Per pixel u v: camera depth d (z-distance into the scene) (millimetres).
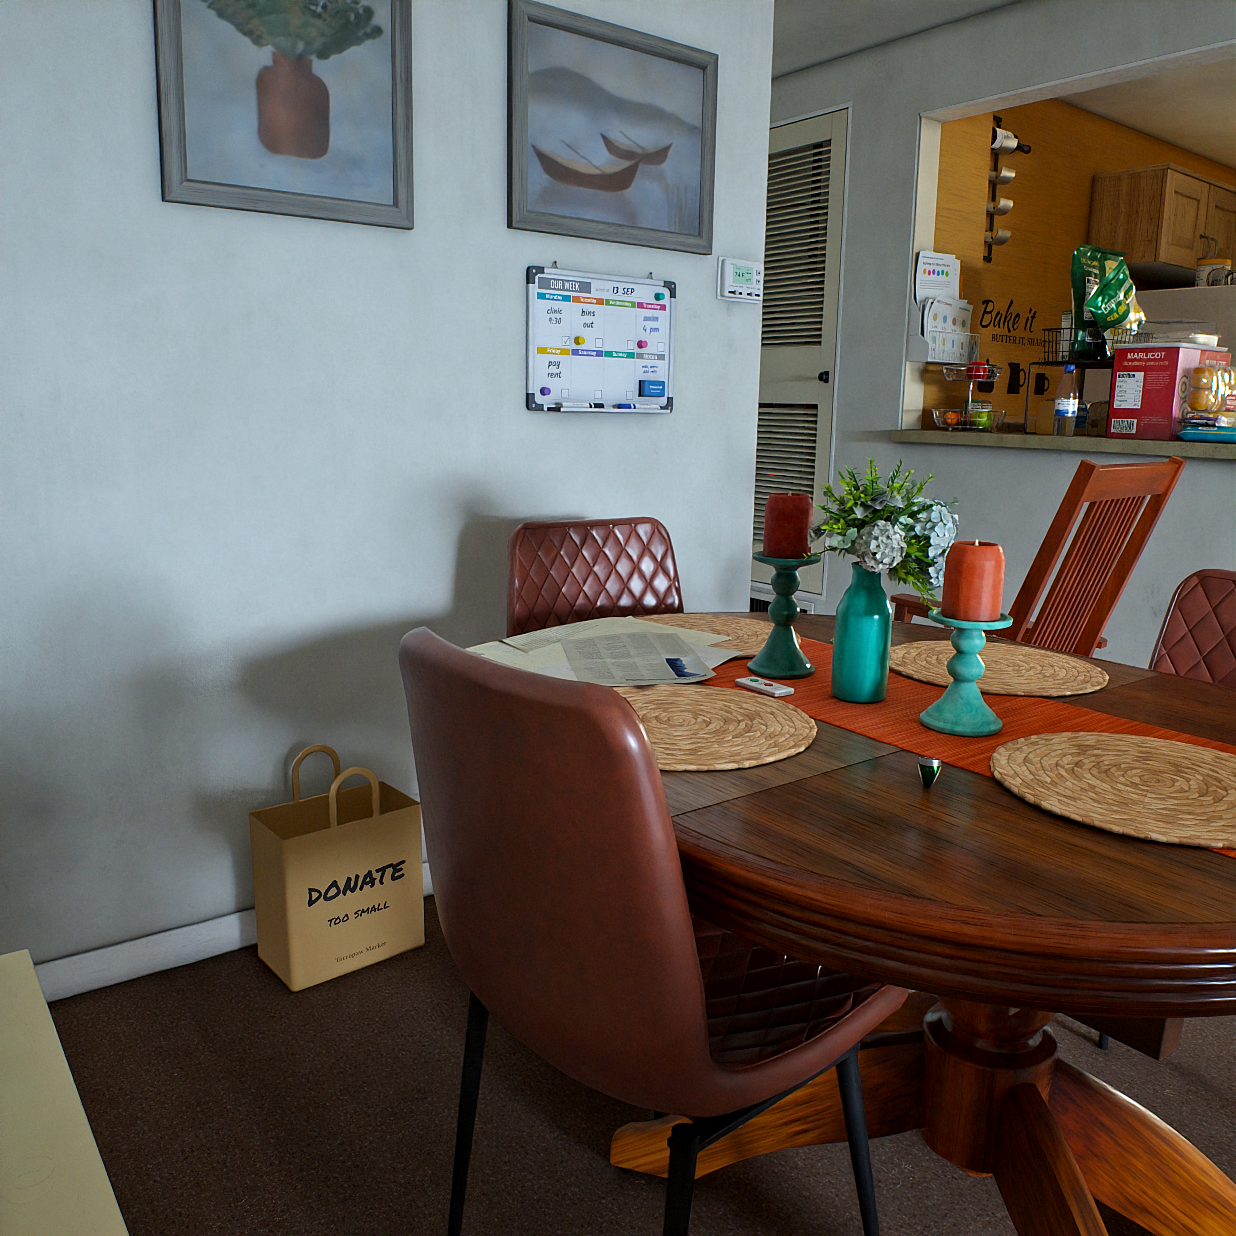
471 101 2189
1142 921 833
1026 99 3169
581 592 2259
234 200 1916
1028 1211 1236
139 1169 1548
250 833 2106
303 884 2018
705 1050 988
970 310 3649
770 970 1288
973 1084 1306
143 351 1889
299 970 2043
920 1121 1392
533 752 955
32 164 1727
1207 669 1698
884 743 1280
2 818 1879
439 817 1144
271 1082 1765
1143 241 4127
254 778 2164
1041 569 2074
